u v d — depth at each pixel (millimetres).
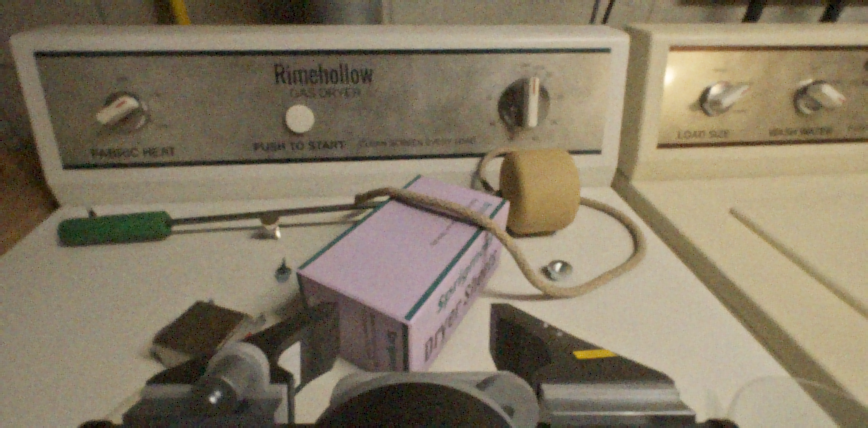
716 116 517
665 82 499
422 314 248
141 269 384
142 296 355
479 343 318
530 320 172
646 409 110
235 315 299
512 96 468
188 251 407
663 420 109
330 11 491
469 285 322
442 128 479
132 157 455
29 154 618
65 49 422
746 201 508
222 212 466
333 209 419
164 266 388
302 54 444
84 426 106
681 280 382
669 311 349
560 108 486
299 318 171
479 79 468
